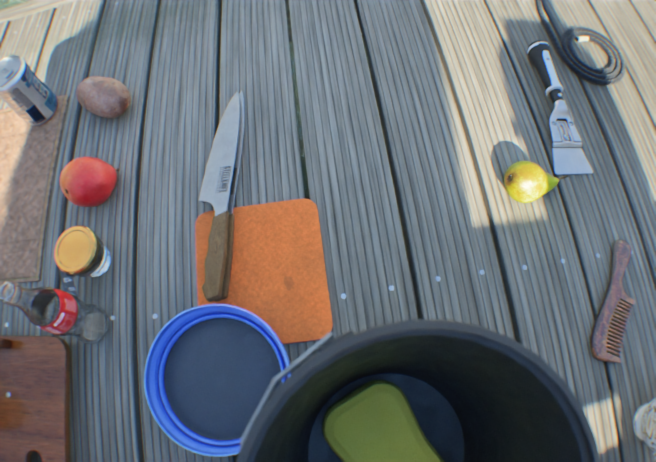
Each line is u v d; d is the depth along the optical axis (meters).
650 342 0.500
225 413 0.472
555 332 0.507
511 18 0.693
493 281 0.532
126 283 0.529
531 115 0.618
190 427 0.468
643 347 0.498
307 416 0.404
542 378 0.274
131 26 0.688
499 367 0.308
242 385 0.482
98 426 0.466
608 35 0.696
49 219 0.561
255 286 0.526
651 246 0.546
